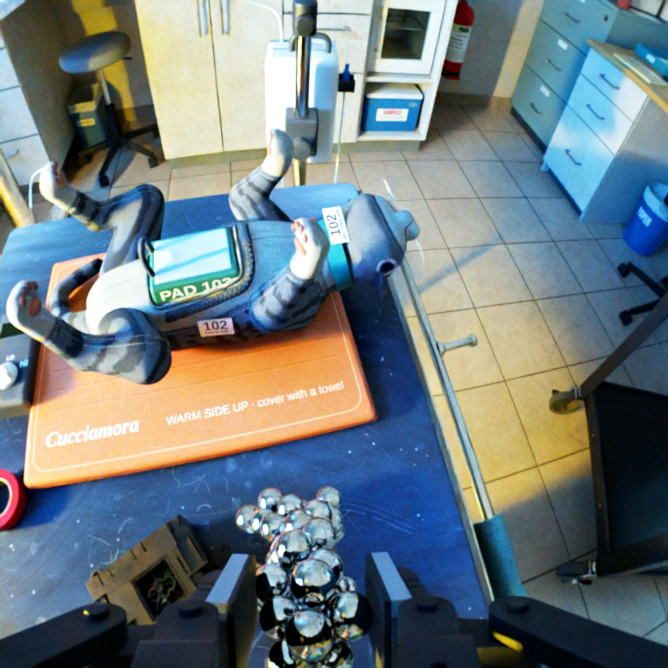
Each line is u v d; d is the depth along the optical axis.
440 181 1.973
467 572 0.374
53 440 0.380
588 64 1.641
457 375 1.391
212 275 0.387
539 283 1.673
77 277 0.470
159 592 0.294
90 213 0.393
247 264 0.395
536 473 1.223
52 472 0.363
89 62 1.345
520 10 2.014
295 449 0.427
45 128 1.480
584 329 1.566
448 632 0.066
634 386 1.442
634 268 1.696
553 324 1.560
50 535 0.343
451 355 1.432
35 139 1.435
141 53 1.798
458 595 0.361
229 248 0.407
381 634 0.085
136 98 1.976
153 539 0.315
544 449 1.270
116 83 1.875
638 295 1.722
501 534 0.428
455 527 0.398
